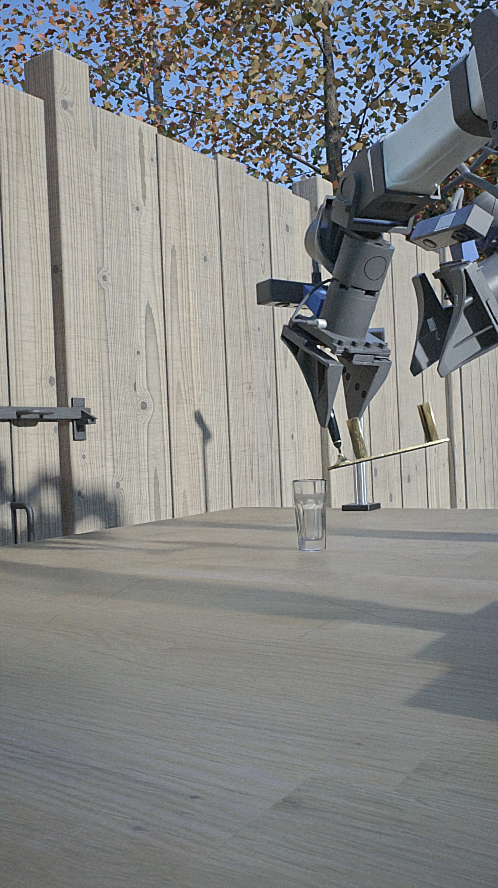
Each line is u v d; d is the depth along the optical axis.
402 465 2.744
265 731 0.398
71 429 1.502
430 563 0.897
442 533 1.164
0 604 0.766
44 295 1.460
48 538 1.447
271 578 0.845
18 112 1.428
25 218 1.432
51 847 0.291
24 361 1.418
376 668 0.498
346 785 0.332
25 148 1.437
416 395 2.878
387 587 0.765
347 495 2.416
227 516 1.593
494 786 0.325
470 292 0.895
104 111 1.635
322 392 0.898
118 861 0.279
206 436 1.878
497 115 0.614
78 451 1.514
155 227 1.759
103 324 1.610
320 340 0.916
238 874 0.267
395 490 2.706
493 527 1.210
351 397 0.931
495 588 0.736
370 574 0.842
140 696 0.463
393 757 0.359
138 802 0.325
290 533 1.250
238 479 1.965
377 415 2.602
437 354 0.975
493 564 0.871
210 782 0.341
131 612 0.701
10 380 1.392
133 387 1.674
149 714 0.431
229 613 0.679
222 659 0.535
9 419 1.394
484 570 0.835
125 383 1.655
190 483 1.814
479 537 1.101
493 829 0.290
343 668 0.501
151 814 0.313
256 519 1.504
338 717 0.413
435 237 0.934
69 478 1.505
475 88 0.659
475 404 3.294
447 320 0.978
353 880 0.260
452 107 0.686
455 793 0.320
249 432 2.011
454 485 3.093
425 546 1.036
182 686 0.479
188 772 0.352
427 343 0.969
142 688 0.478
